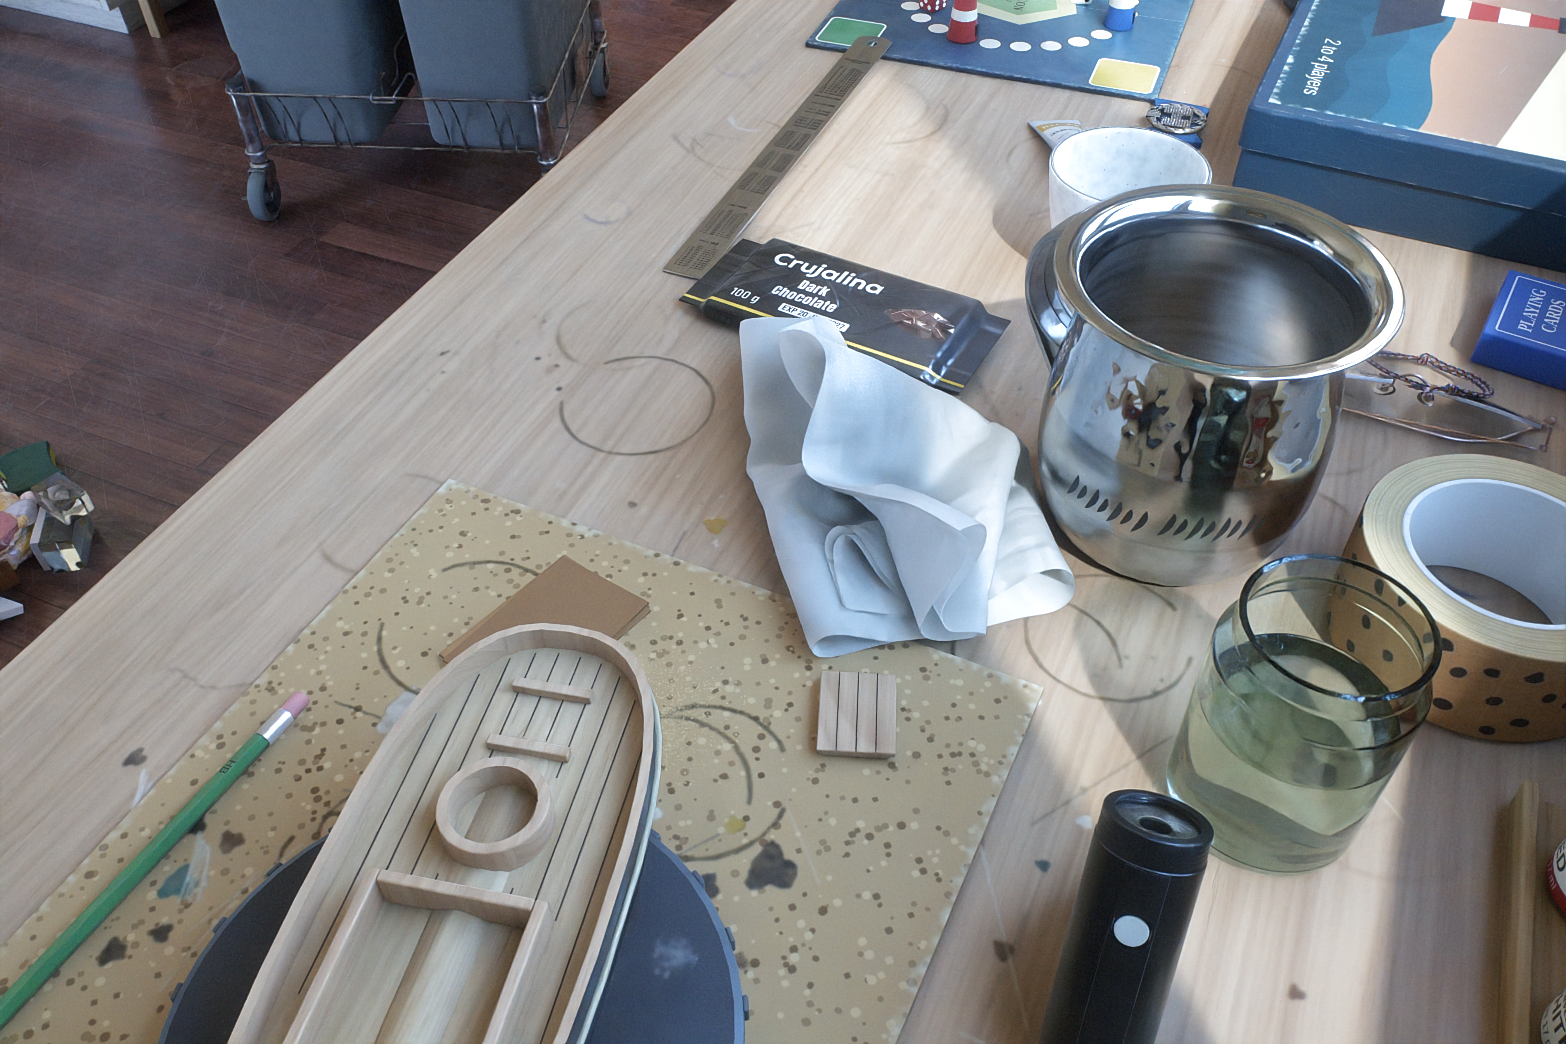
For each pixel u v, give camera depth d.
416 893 0.376
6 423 1.796
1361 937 0.443
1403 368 0.661
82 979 0.433
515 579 0.559
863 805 0.478
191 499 0.601
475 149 2.093
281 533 0.584
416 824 0.404
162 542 0.581
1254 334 0.570
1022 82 0.884
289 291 2.014
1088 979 0.375
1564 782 0.486
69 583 1.582
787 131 0.831
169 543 0.581
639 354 0.675
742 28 0.948
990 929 0.446
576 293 0.714
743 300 0.684
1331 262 0.514
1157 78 0.878
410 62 2.208
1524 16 0.812
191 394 1.838
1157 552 0.525
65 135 2.369
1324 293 0.522
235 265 2.066
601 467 0.614
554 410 0.644
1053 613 0.547
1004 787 0.486
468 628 0.540
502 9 1.917
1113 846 0.366
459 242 2.107
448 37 1.952
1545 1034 0.403
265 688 0.519
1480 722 0.492
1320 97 0.740
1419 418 0.633
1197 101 0.863
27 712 0.515
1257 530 0.515
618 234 0.755
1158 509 0.509
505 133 2.066
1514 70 0.761
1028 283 0.554
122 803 0.485
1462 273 0.720
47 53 2.607
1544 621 0.541
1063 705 0.513
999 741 0.497
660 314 0.700
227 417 1.801
